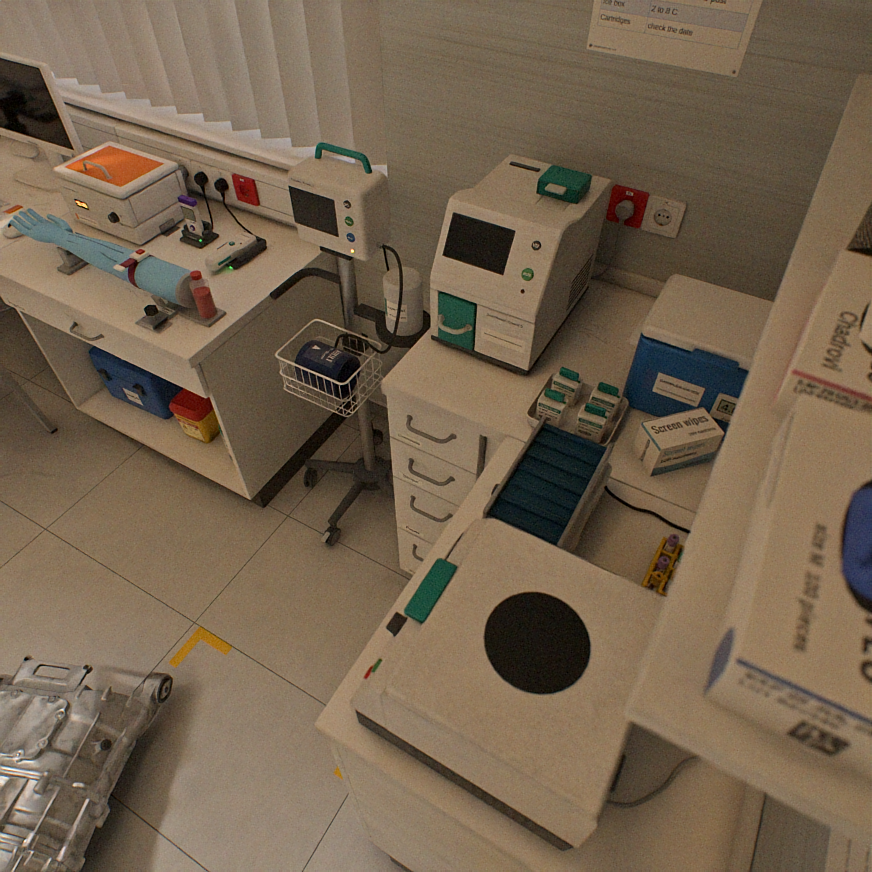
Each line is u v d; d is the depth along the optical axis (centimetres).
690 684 40.1
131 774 167.0
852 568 38.1
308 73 174.2
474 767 73.3
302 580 204.5
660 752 87.7
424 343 144.3
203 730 174.3
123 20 194.4
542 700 70.1
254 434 200.6
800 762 37.2
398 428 146.2
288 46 168.8
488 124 150.1
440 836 97.7
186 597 200.3
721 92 122.3
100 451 239.6
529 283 122.3
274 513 221.6
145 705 165.4
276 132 191.1
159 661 186.8
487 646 73.9
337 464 220.9
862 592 37.4
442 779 85.3
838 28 107.8
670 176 137.2
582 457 108.2
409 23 143.8
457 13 137.2
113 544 212.9
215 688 181.8
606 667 72.5
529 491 103.4
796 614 36.6
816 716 35.0
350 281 160.3
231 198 203.5
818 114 117.0
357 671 94.8
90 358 235.3
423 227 180.0
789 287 68.1
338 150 139.6
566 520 100.3
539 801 69.2
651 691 39.8
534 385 135.5
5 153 236.6
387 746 87.9
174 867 153.7
